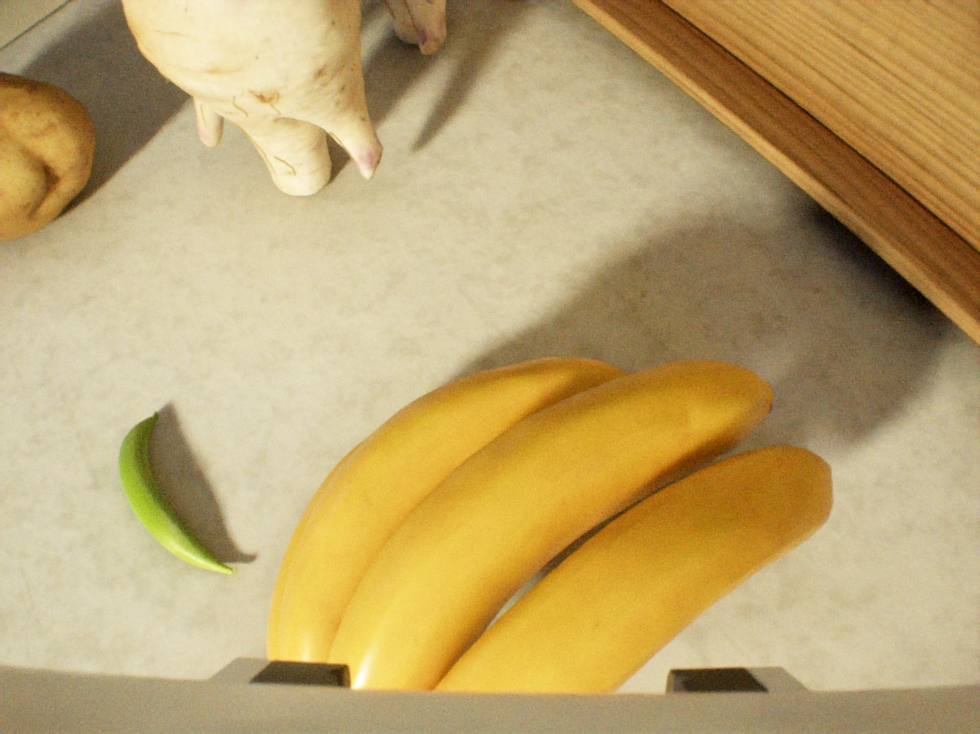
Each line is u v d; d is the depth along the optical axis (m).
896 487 0.343
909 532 0.333
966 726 0.061
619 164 0.440
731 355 0.380
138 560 0.355
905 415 0.359
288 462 0.372
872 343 0.377
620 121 0.455
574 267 0.411
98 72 0.517
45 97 0.416
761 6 0.434
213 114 0.431
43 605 0.348
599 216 0.424
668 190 0.429
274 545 0.354
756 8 0.437
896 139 0.399
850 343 0.378
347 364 0.394
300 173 0.431
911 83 0.383
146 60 0.517
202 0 0.325
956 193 0.384
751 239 0.410
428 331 0.399
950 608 0.317
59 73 0.521
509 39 0.495
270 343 0.403
